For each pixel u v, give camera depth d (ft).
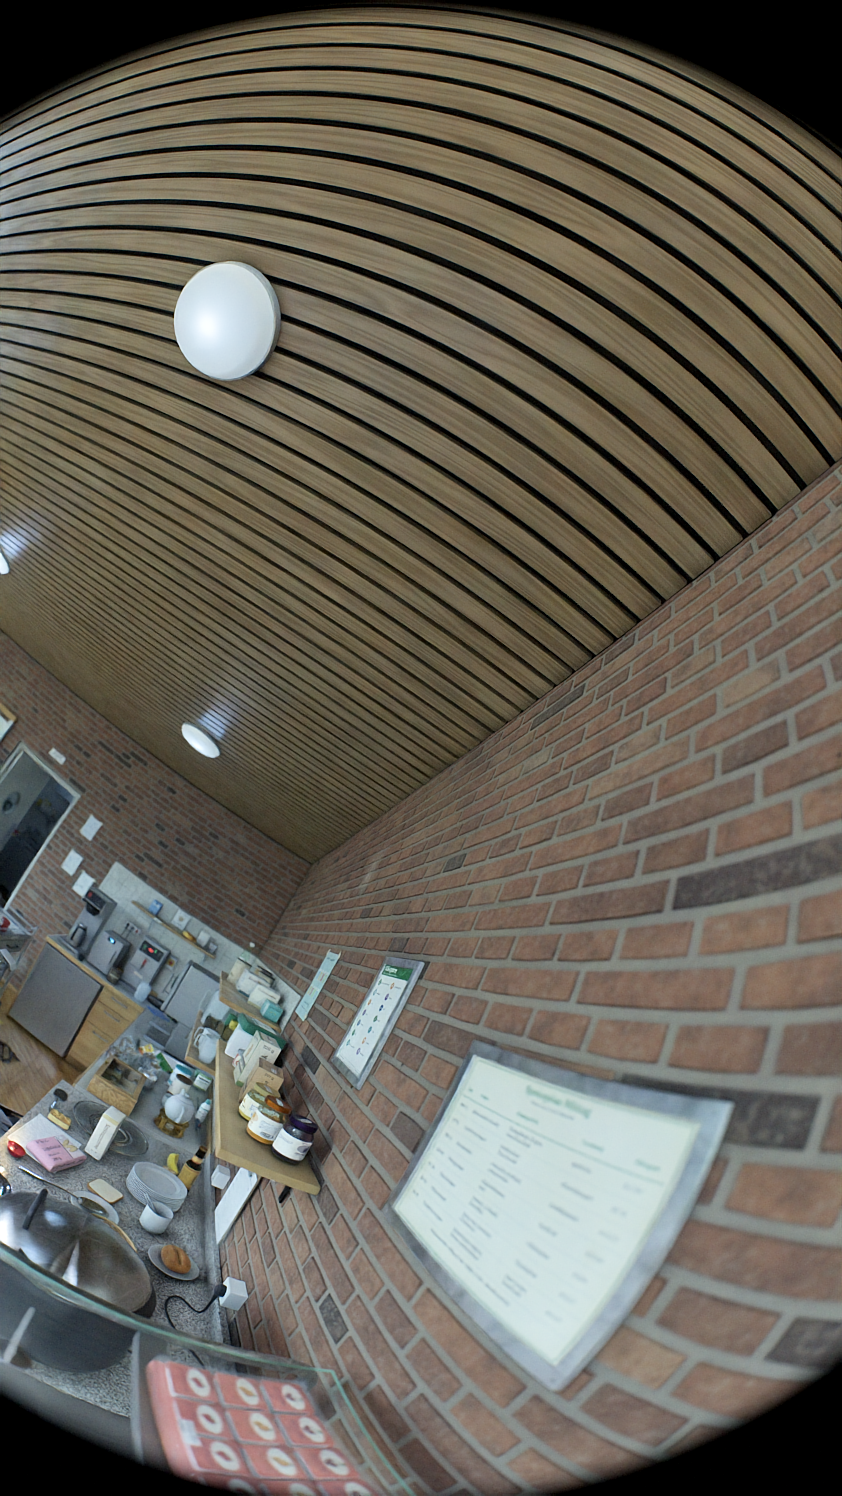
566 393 2.248
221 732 9.548
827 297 0.759
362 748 7.197
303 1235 1.886
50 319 2.578
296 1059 4.375
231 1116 2.741
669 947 1.483
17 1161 1.982
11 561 8.055
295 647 5.917
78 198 1.165
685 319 1.466
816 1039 0.727
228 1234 2.532
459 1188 1.412
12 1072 6.233
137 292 2.310
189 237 1.802
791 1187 0.472
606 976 1.690
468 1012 2.408
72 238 1.631
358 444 3.214
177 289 2.301
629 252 1.269
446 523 3.515
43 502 5.600
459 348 2.273
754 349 1.366
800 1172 0.485
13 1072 6.266
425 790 6.891
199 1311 1.434
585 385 2.209
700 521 2.467
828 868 1.003
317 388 2.891
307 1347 0.958
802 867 1.108
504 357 2.214
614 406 2.233
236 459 3.769
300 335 2.520
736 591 2.227
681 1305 0.396
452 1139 1.700
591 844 2.394
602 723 3.069
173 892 13.290
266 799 11.769
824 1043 0.696
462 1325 0.769
